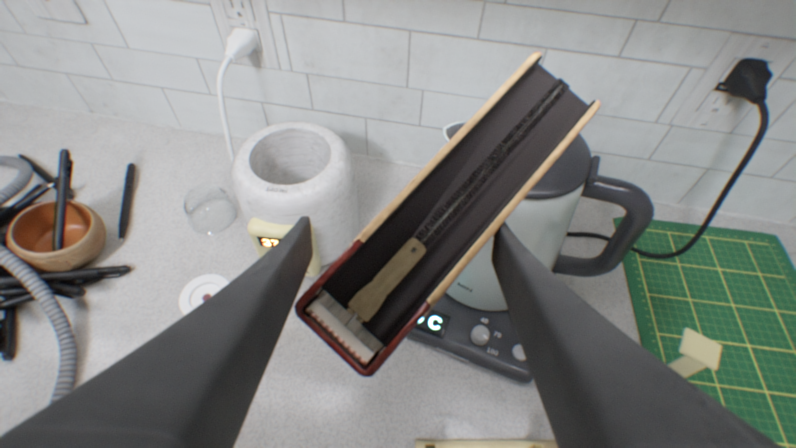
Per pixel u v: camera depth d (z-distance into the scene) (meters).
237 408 0.088
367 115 0.568
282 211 0.413
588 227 0.566
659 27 0.412
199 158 0.620
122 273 0.494
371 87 0.531
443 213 0.148
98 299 0.480
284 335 0.461
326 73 0.527
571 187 0.334
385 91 0.531
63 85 0.630
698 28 0.406
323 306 0.138
